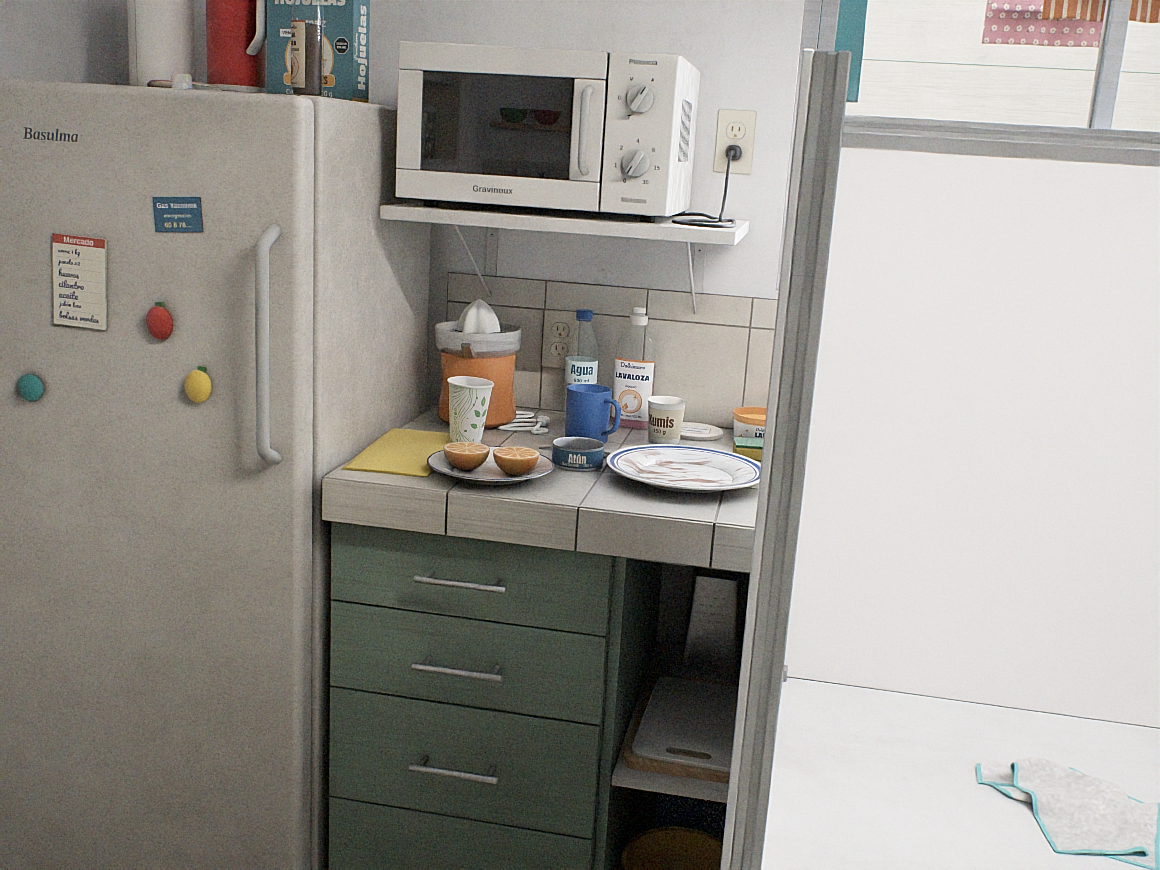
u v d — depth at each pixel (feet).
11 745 6.378
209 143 5.381
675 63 5.764
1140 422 4.587
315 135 5.499
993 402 4.678
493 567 5.816
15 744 6.371
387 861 6.328
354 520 5.780
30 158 5.569
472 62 5.952
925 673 4.986
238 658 5.977
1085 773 4.436
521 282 7.384
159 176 5.464
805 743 4.531
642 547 5.523
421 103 6.053
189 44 6.847
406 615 5.969
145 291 5.611
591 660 5.828
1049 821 4.071
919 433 4.763
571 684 5.879
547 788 6.039
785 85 6.848
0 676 6.288
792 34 6.777
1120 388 4.573
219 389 5.654
